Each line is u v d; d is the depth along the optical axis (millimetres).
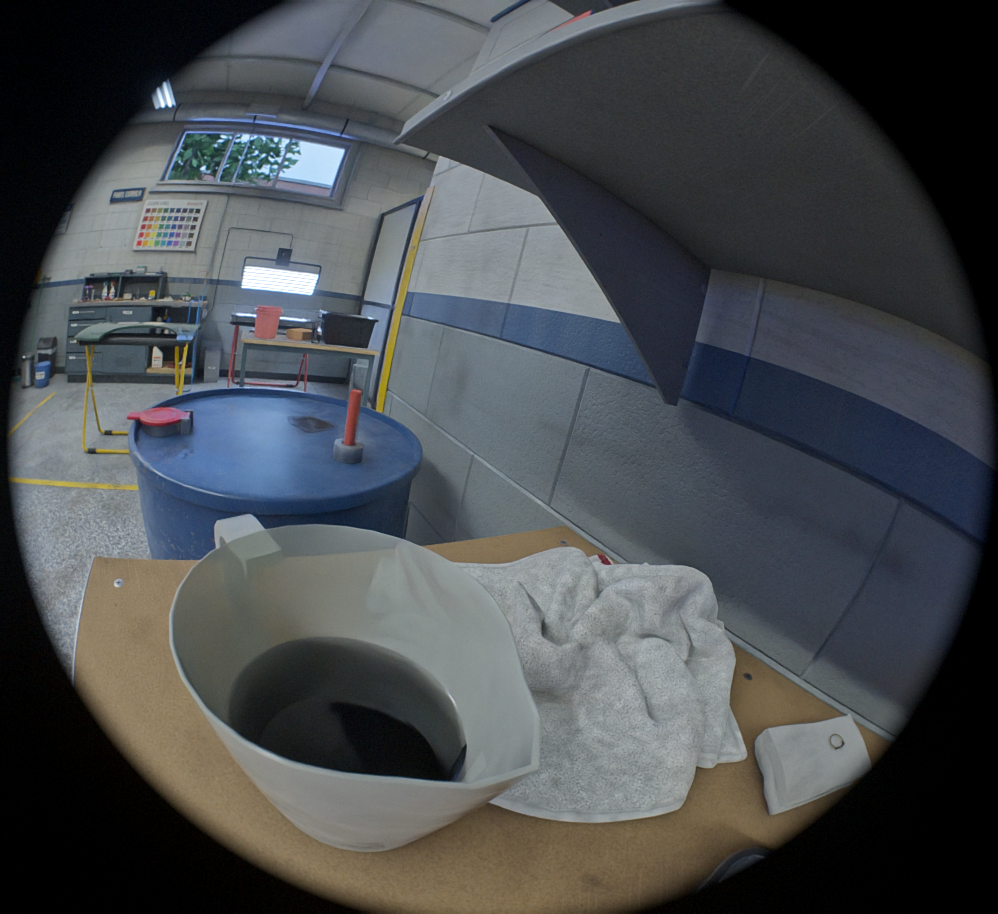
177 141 2395
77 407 1974
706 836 127
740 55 68
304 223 3890
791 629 307
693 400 427
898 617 205
